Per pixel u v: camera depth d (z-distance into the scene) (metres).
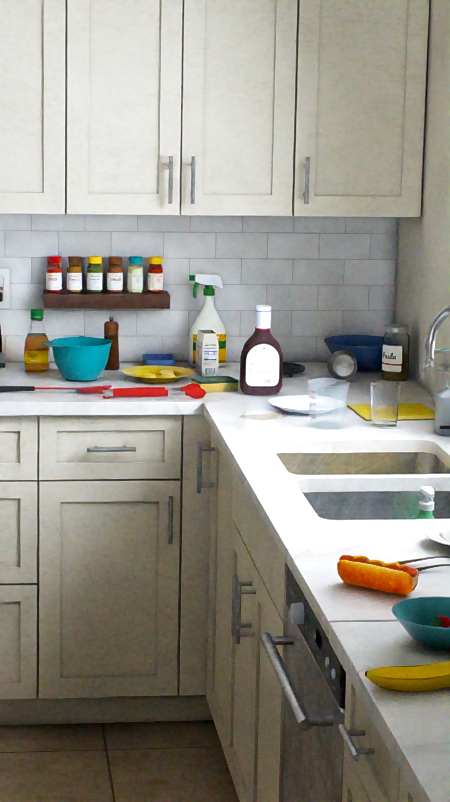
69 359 5.142
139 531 5.017
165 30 5.048
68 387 5.022
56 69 5.033
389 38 5.132
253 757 4.152
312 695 3.415
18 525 4.974
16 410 4.878
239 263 5.509
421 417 4.755
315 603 3.206
